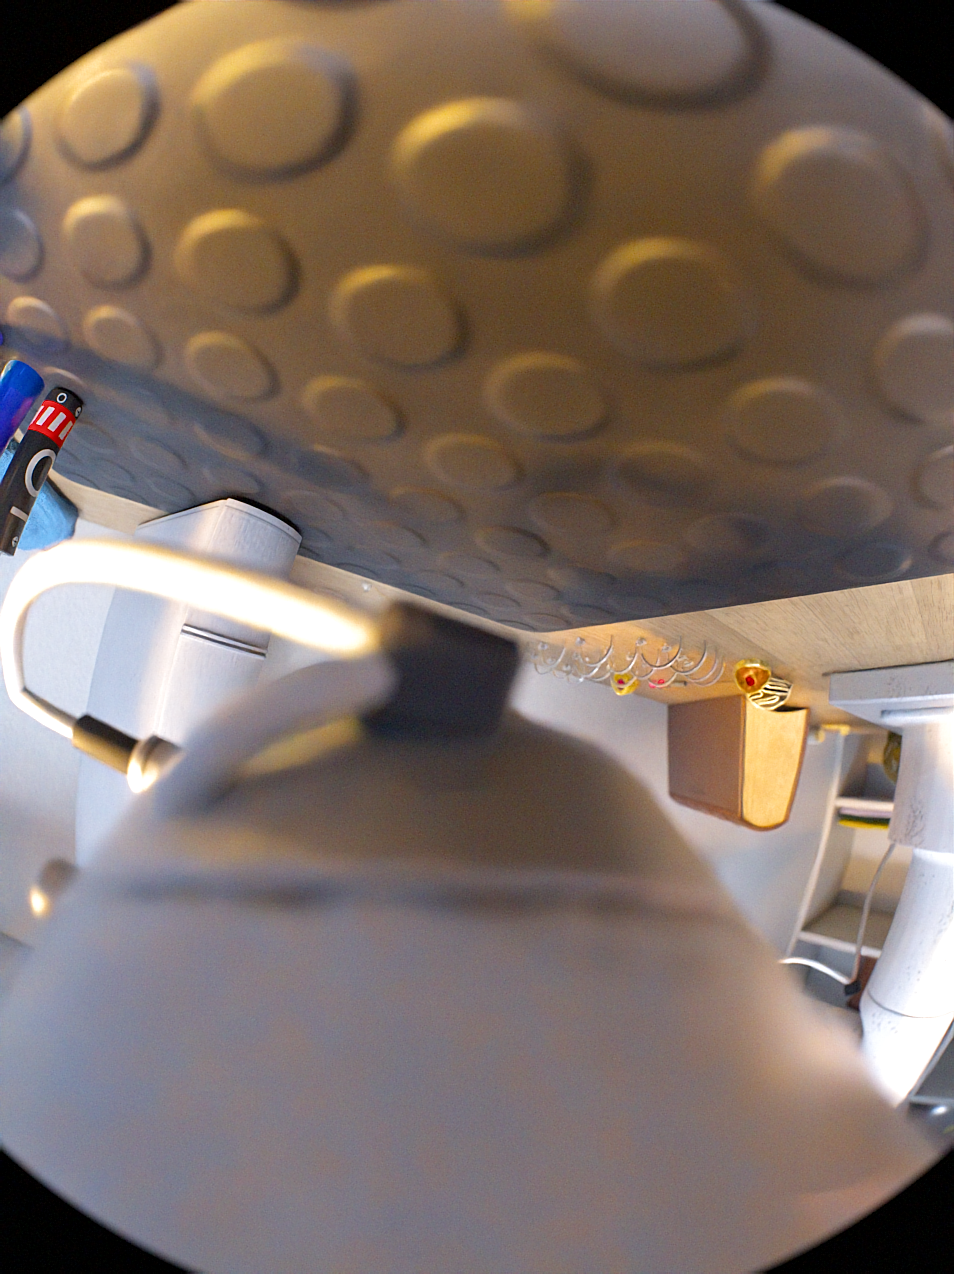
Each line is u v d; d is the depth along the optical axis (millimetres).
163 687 124
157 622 138
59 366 62
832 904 786
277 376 73
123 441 102
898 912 132
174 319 55
